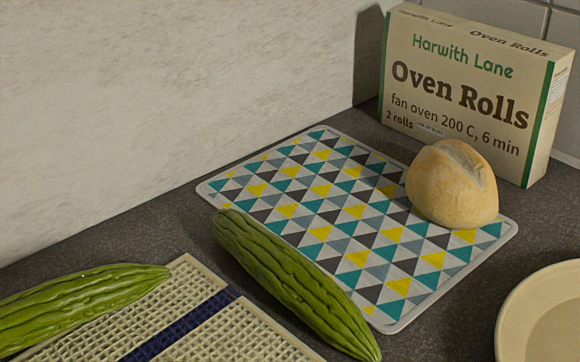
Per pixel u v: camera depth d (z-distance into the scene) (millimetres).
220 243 497
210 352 421
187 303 459
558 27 565
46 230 516
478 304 455
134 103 521
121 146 530
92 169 520
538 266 486
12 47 436
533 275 446
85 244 523
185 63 538
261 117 626
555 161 608
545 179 584
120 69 499
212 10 534
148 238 527
